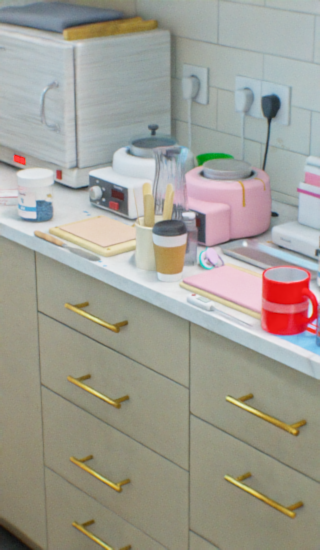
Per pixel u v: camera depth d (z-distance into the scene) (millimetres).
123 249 2429
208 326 2144
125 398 2421
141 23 2846
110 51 2764
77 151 2790
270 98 2656
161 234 2236
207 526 2319
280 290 2012
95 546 2663
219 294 2179
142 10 2979
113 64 2779
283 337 2035
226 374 2168
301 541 2111
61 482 2715
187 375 2259
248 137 2786
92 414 2556
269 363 2070
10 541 3069
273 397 2082
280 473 2114
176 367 2280
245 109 2734
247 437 2162
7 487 2924
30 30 2870
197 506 2329
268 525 2173
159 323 2290
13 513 2930
